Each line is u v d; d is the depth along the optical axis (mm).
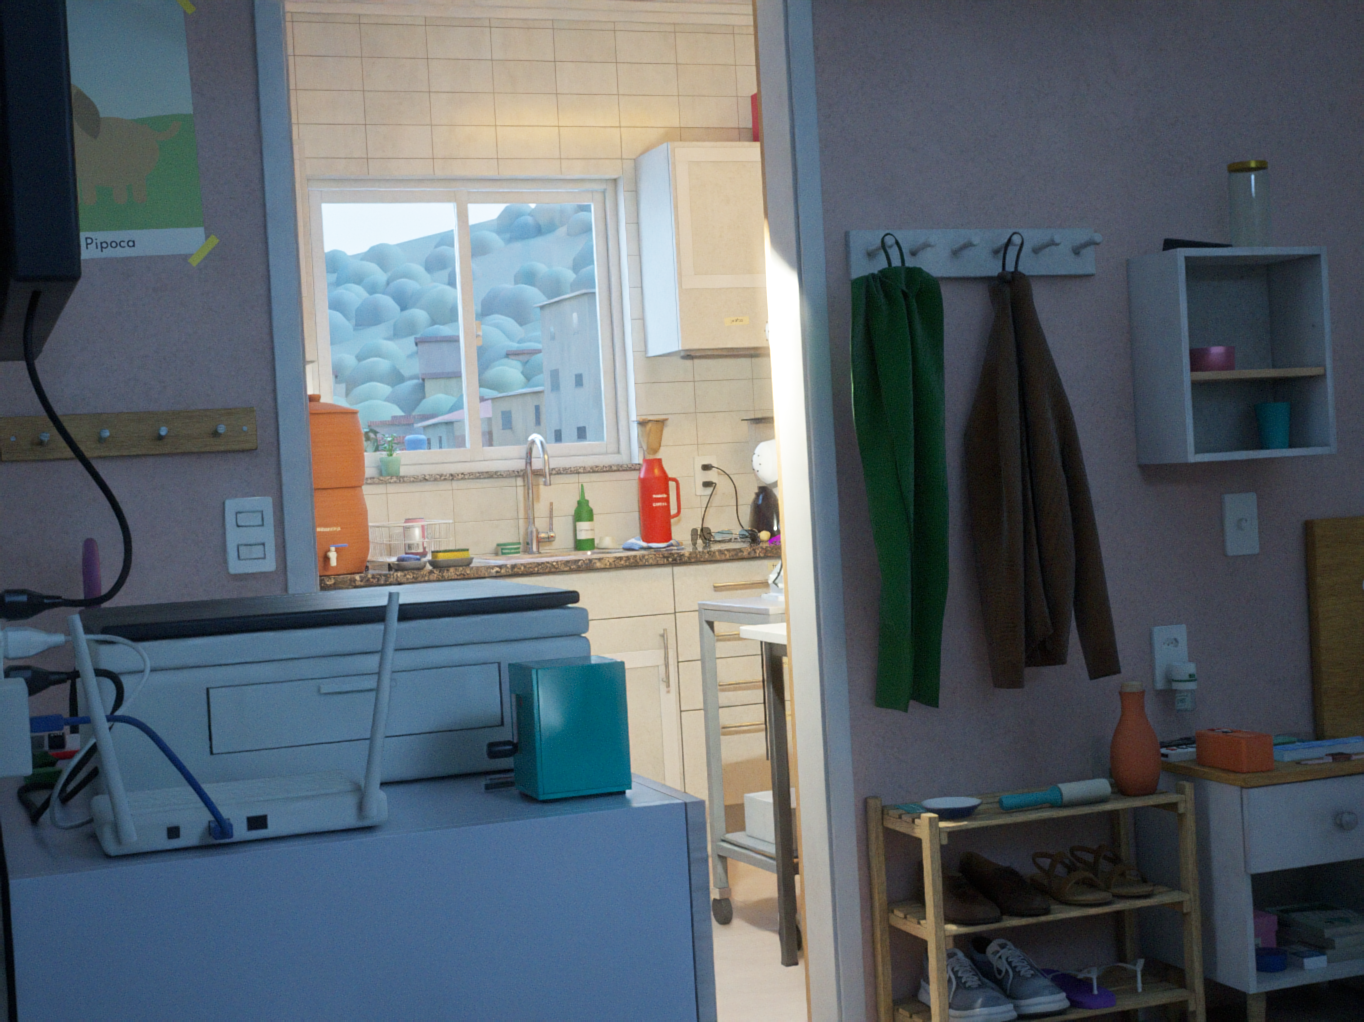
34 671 1370
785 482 3682
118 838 1291
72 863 1286
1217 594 3889
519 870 1354
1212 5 3890
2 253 1437
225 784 1405
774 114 3631
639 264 6138
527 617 1589
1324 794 3534
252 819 1320
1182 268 3664
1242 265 3908
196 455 3205
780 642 4184
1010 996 3492
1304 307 3827
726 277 5892
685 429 6189
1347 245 4001
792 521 3662
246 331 3233
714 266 5882
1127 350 3819
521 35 6009
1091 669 3600
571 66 6064
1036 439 3578
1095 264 3795
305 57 5780
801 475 3611
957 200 3691
